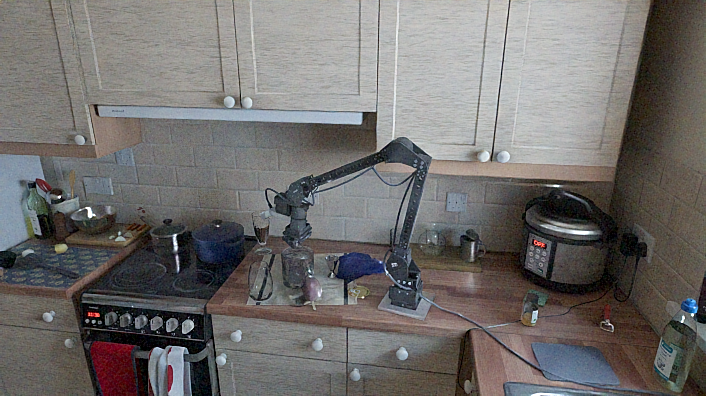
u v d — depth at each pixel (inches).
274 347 62.96
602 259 62.89
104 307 64.18
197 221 84.24
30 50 65.01
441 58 56.60
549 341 54.02
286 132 75.67
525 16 53.36
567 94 55.70
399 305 60.04
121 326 62.63
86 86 65.28
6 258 69.60
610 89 54.73
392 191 76.21
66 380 72.08
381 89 58.83
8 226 78.29
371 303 61.72
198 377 65.72
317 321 59.39
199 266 72.48
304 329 61.11
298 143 76.05
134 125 78.03
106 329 64.50
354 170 57.64
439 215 76.32
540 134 57.79
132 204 85.33
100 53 63.49
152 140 80.09
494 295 63.78
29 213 79.61
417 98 58.70
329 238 81.11
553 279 63.86
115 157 82.47
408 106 59.23
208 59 61.34
